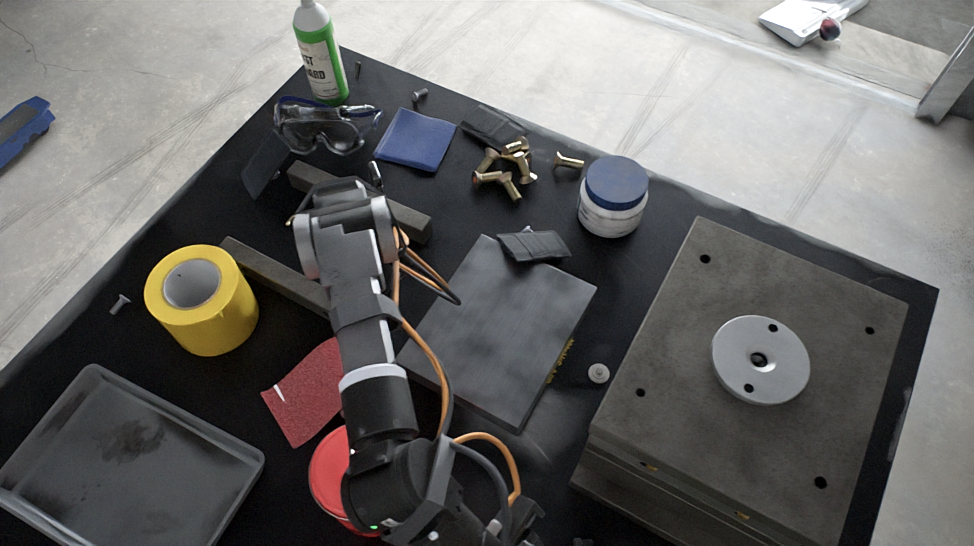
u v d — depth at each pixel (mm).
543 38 2651
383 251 656
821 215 2195
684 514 819
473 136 1201
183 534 867
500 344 955
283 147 1119
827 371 701
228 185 1158
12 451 929
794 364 697
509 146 1137
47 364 995
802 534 622
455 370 937
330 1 2797
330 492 746
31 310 2083
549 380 945
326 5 2785
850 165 2297
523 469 901
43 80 2603
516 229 1098
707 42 2620
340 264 620
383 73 1287
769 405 682
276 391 958
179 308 922
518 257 1003
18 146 2358
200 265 973
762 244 782
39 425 905
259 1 2809
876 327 725
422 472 526
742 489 643
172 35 2715
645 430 674
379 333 592
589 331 1002
